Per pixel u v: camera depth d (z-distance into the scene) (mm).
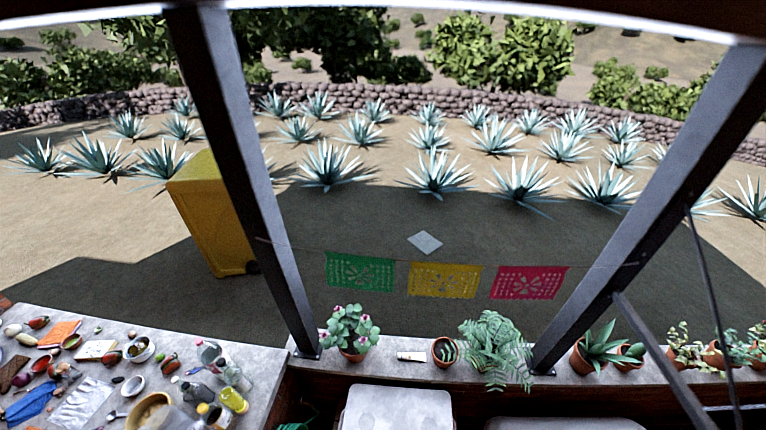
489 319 1237
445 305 2649
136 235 3306
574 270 3096
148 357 1224
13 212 3592
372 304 2630
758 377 1233
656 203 699
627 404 1579
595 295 928
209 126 625
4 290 2391
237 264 2778
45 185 4360
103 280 2636
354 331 1337
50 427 929
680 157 630
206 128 628
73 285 2541
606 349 1172
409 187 4694
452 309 2610
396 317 2515
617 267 833
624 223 817
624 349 1314
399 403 1248
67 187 4322
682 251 3432
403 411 1218
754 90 476
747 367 1284
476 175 5217
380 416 1196
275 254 897
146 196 4151
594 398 1510
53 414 968
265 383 1192
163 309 2408
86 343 1230
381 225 3737
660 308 2614
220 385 1164
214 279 2775
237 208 782
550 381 1275
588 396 1487
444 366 1297
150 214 3725
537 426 1317
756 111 500
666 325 2435
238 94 628
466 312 2583
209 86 565
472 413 1764
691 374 1272
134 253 3021
